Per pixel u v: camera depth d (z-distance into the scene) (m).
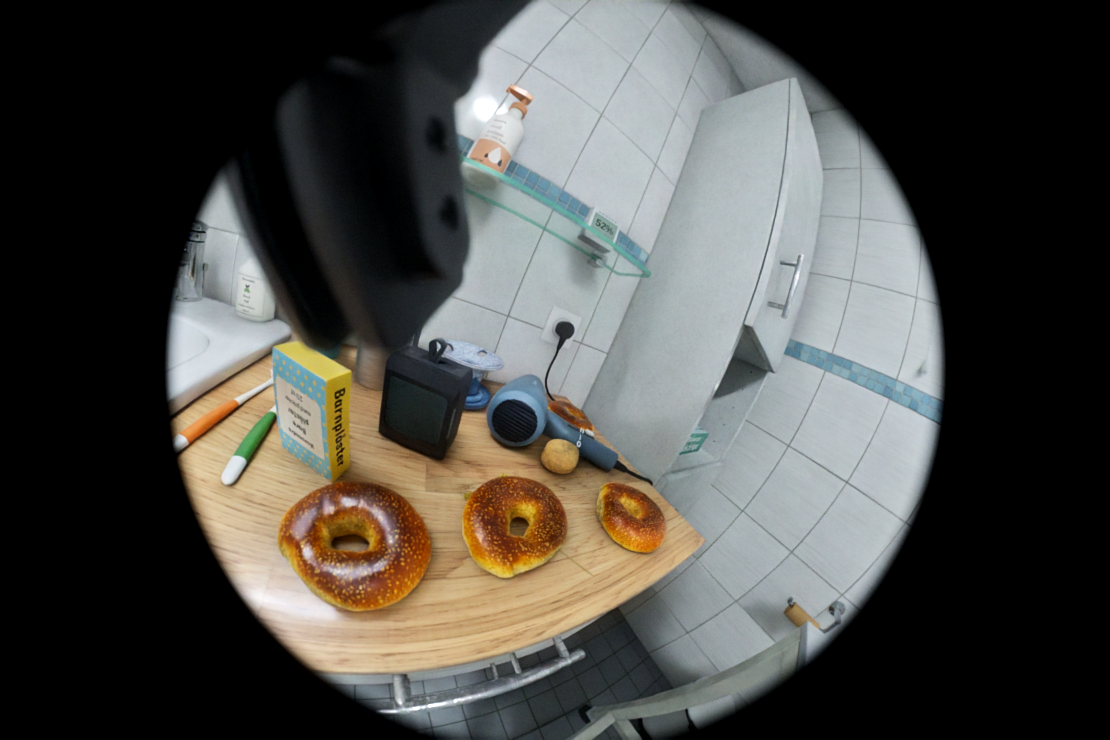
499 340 0.484
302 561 0.059
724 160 0.369
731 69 0.370
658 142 0.432
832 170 0.332
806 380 0.452
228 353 0.121
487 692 0.079
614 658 0.472
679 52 0.304
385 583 0.076
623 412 0.522
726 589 0.435
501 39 0.201
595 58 0.276
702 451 0.616
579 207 0.438
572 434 0.329
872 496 0.218
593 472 0.322
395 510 0.120
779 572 0.340
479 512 0.158
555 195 0.406
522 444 0.290
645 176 0.462
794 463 0.429
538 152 0.354
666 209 0.526
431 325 0.409
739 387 0.592
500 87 0.262
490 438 0.304
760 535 0.434
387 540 0.099
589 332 0.572
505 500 0.179
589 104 0.336
